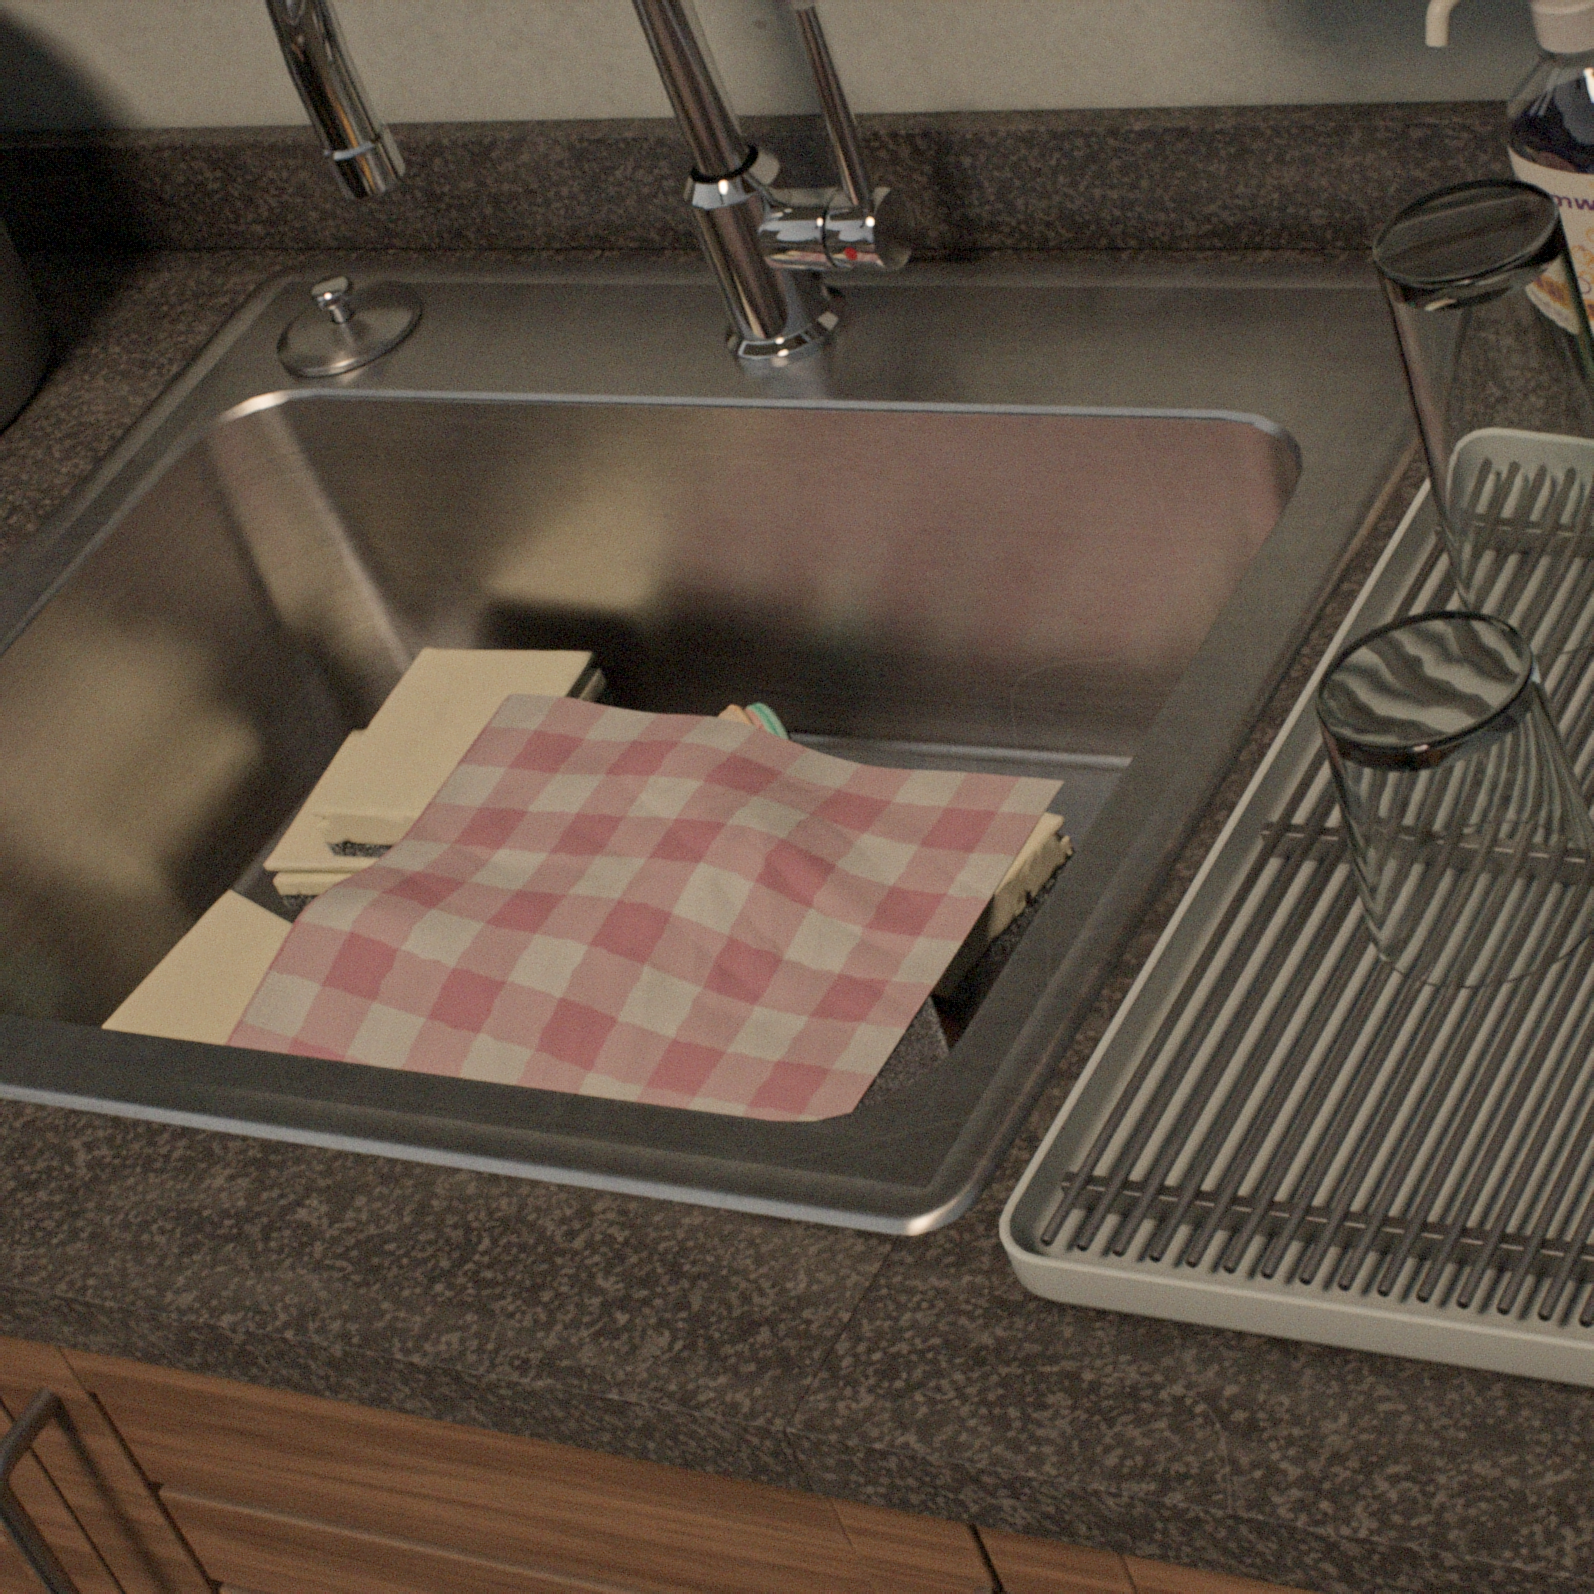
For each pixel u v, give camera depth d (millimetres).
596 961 1623
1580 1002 1249
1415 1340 1151
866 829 1664
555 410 1732
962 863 1635
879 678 1738
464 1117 1379
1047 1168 1248
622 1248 1307
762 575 1734
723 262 1668
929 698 1731
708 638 1774
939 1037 1561
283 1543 1486
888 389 1647
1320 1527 1128
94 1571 1568
